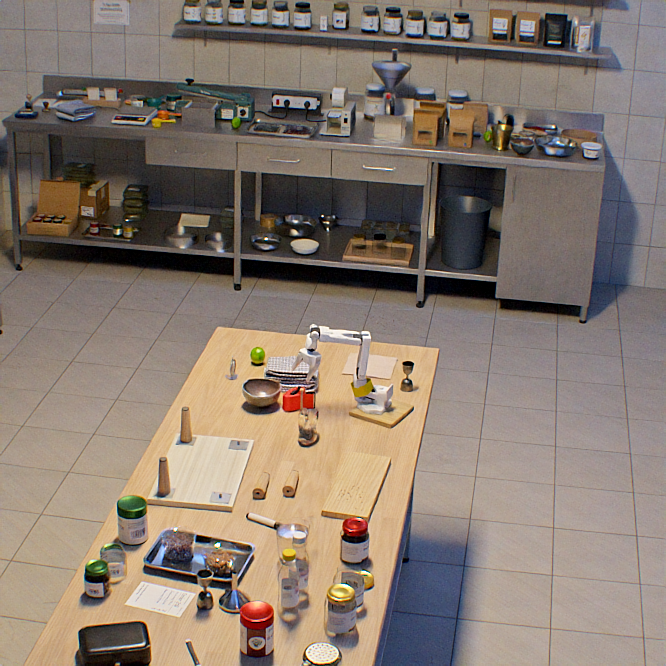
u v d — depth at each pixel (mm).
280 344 4615
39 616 4527
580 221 6711
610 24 6866
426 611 4642
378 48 7130
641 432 5892
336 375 4410
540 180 6655
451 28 7019
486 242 7401
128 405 5972
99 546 3448
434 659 4396
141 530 3449
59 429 5746
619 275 7456
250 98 7027
